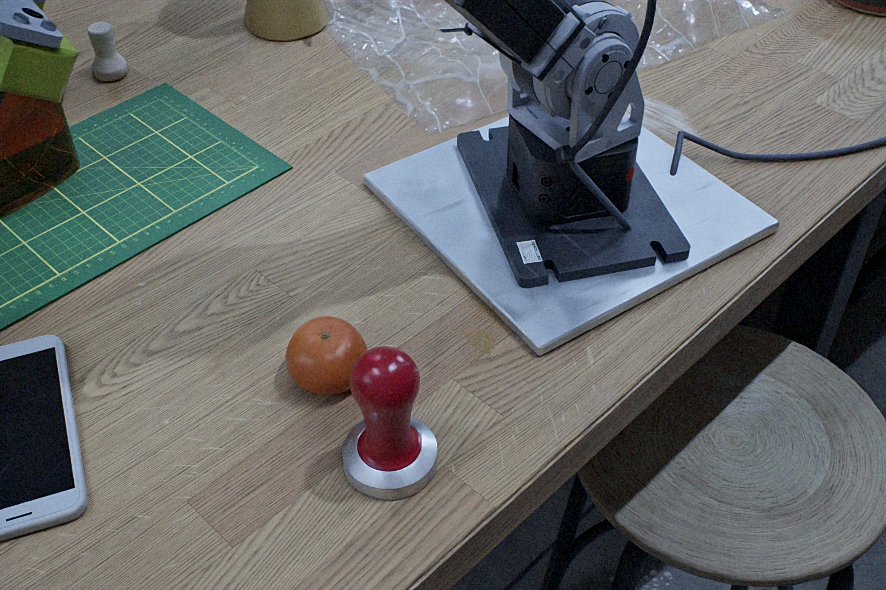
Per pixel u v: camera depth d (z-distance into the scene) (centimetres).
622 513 88.2
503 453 62.0
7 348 67.2
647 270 72.1
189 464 61.5
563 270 70.9
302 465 61.4
